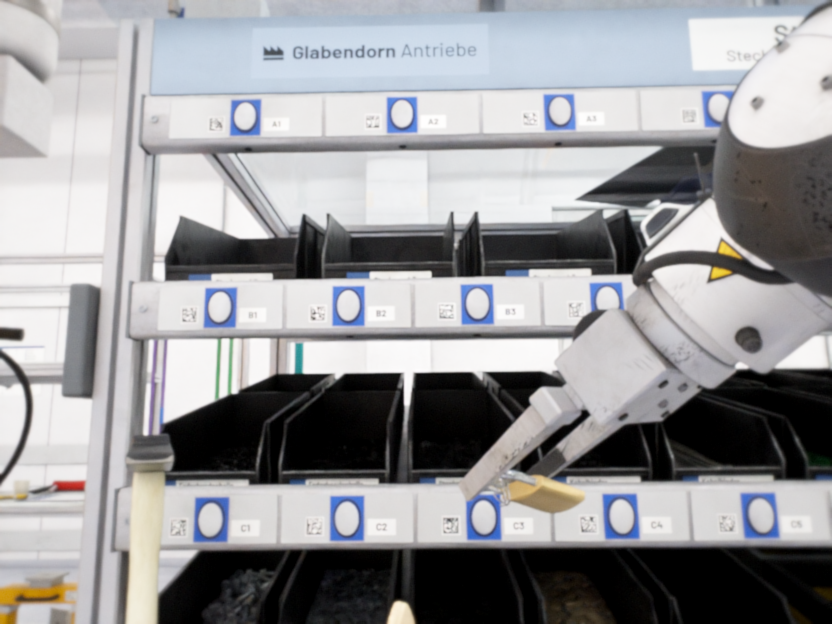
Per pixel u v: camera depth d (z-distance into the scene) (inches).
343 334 25.63
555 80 28.36
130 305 25.81
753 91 8.58
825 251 7.84
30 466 218.10
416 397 38.23
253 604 34.19
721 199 9.22
